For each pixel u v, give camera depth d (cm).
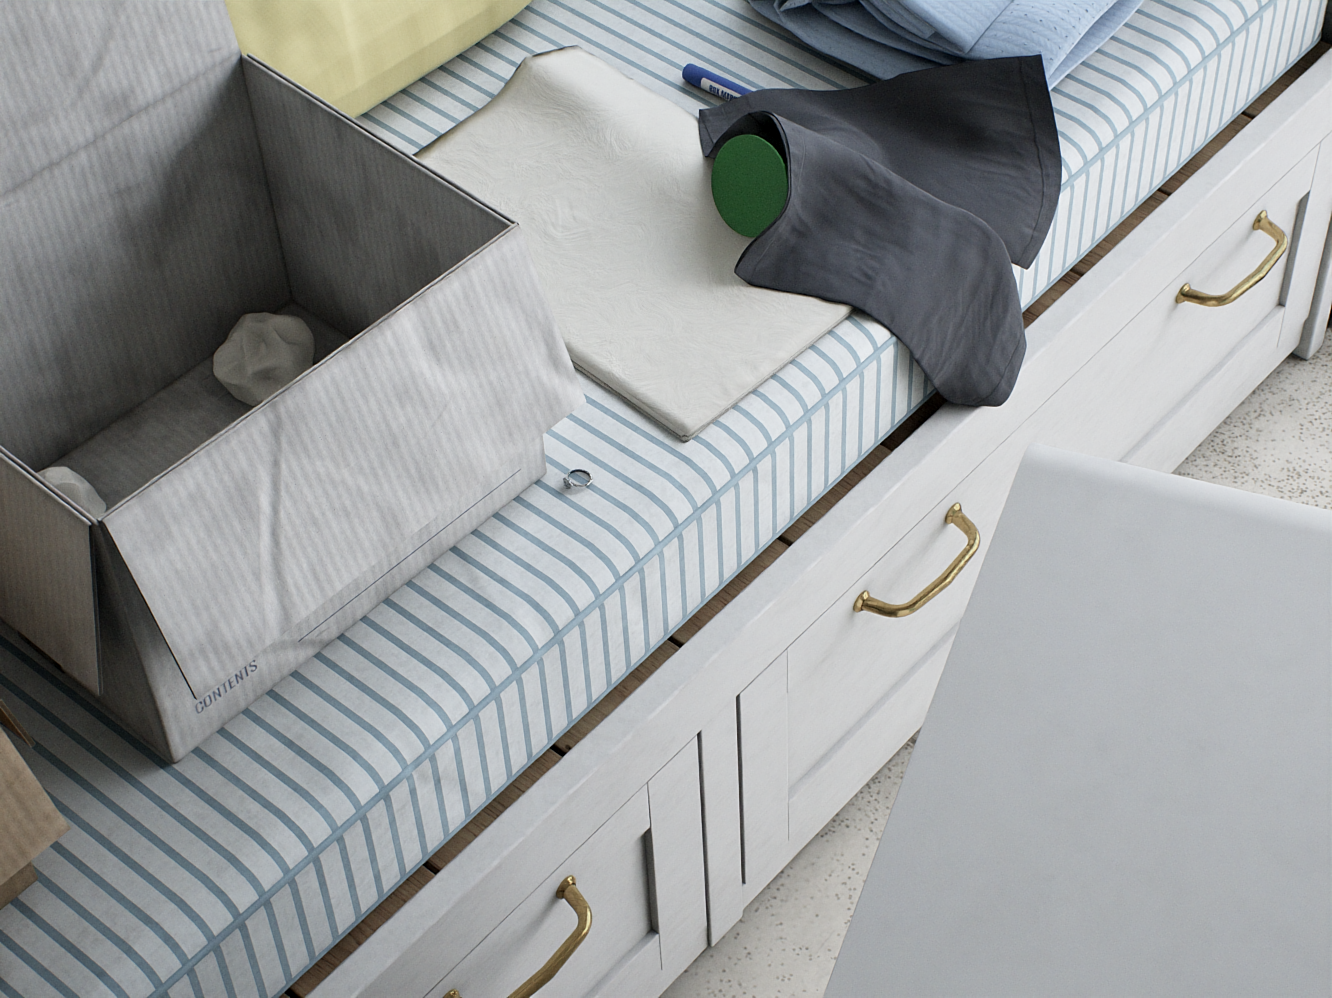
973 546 211.7
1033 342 213.1
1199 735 128.7
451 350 166.4
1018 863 123.8
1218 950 120.3
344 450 162.3
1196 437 256.8
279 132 184.7
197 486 155.3
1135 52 217.9
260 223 192.7
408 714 172.6
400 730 171.9
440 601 179.1
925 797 126.6
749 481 190.5
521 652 177.1
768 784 212.4
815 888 226.5
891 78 212.2
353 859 171.5
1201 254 231.2
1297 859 123.5
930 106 210.6
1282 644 132.5
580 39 222.0
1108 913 121.8
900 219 201.9
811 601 200.4
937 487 209.1
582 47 221.2
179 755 170.0
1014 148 208.6
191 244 188.2
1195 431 255.6
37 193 174.1
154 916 162.3
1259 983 119.0
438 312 164.9
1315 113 235.3
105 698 172.4
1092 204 215.7
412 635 177.1
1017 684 131.2
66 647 161.1
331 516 162.9
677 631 195.8
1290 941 120.5
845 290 197.5
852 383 196.3
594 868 193.4
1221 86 225.1
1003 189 206.4
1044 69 207.5
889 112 212.5
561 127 211.4
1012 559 137.0
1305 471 258.4
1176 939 120.7
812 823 225.9
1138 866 123.5
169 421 191.5
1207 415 254.9
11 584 162.6
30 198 173.9
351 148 178.2
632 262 201.6
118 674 167.0
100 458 189.1
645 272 200.8
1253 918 121.4
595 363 194.1
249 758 170.4
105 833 166.8
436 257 178.6
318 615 173.9
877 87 213.0
